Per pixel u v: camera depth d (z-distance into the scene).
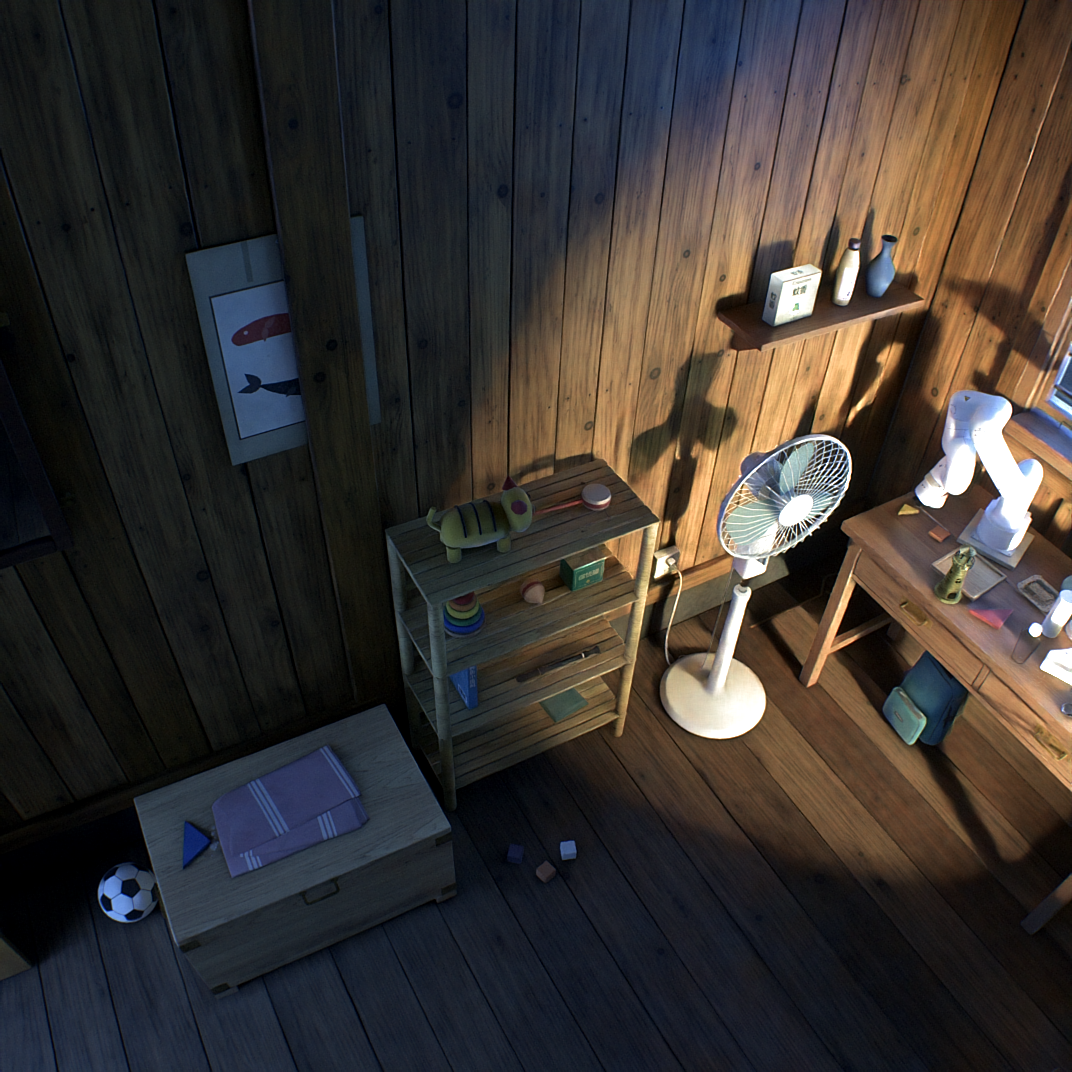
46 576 1.852
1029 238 2.441
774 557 3.333
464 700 2.506
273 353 1.802
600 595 2.461
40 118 1.327
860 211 2.402
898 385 3.037
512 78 1.689
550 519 2.271
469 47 1.609
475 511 2.110
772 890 2.526
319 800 2.218
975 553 2.291
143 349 1.662
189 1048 2.126
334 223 1.677
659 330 2.313
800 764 2.848
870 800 2.752
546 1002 2.272
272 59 1.432
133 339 1.639
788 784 2.793
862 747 2.900
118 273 1.548
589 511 2.298
